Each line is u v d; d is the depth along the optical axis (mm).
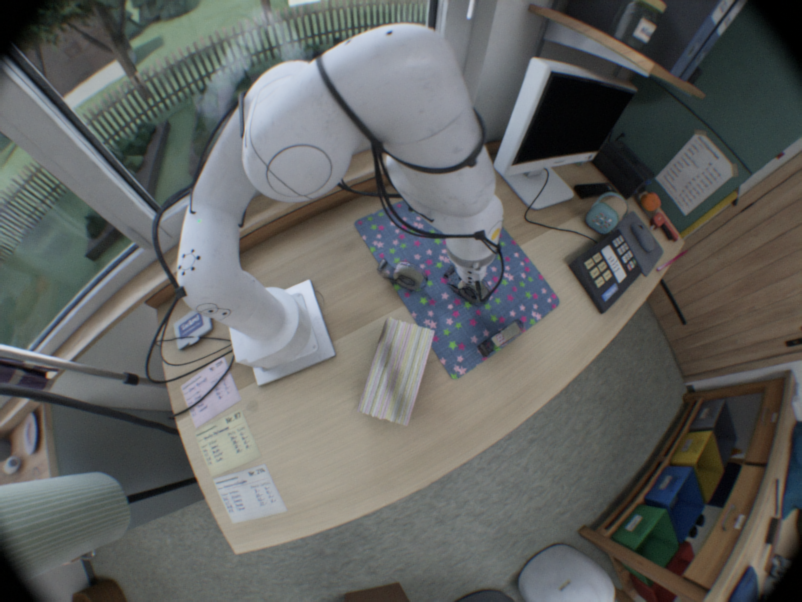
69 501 205
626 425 1208
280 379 459
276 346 397
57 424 380
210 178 231
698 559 301
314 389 455
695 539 753
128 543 751
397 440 427
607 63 457
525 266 553
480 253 333
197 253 222
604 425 1220
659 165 629
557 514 1037
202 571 800
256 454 403
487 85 470
